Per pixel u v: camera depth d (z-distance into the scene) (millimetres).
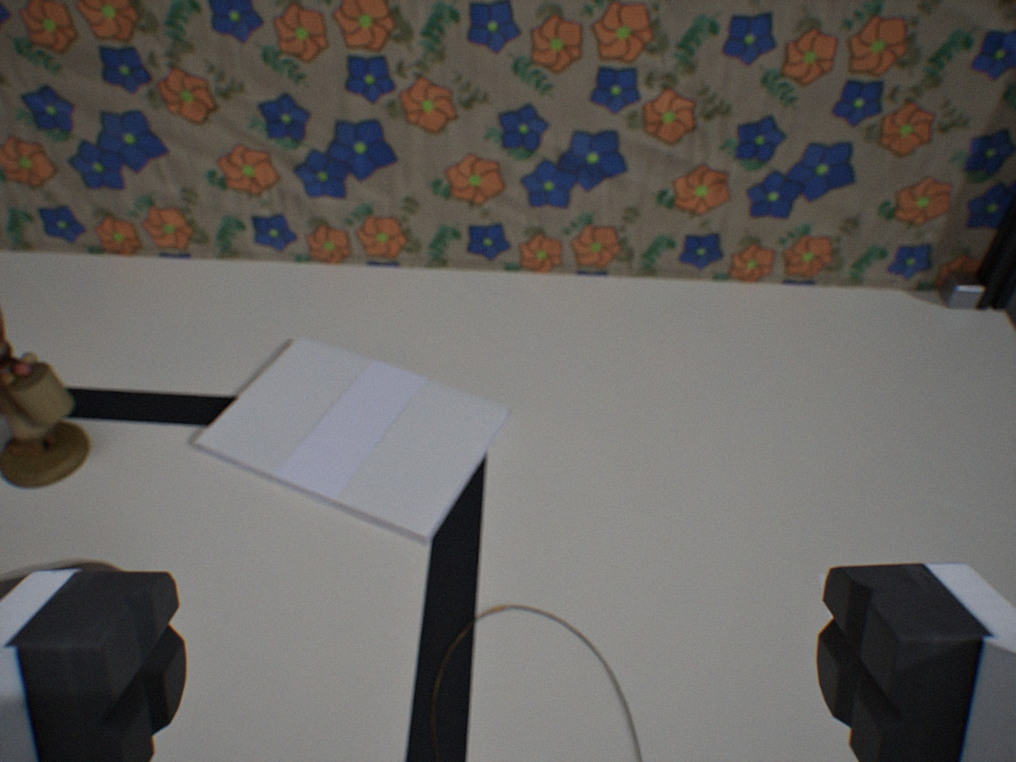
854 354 785
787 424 714
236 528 613
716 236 825
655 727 515
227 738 500
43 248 851
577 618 569
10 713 76
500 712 519
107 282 822
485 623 564
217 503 629
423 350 766
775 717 522
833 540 625
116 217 824
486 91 728
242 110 744
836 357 781
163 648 93
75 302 798
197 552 596
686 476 667
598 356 769
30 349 746
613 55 704
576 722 516
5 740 76
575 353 771
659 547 615
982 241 821
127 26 694
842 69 707
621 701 527
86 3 681
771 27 684
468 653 547
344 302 813
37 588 86
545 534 620
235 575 583
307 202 808
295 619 560
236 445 659
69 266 840
